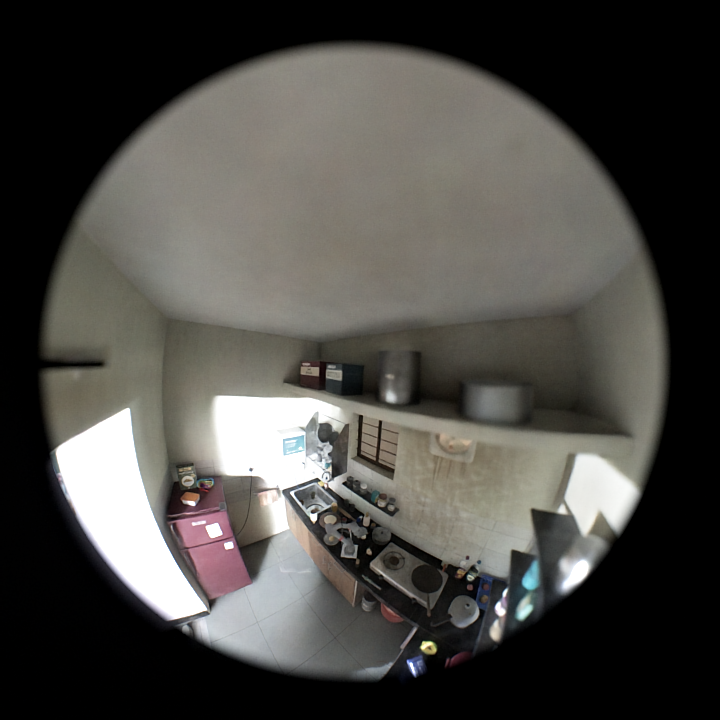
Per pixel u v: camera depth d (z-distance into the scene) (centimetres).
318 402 231.5
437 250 41.9
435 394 118.1
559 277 33.3
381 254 47.9
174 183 14.3
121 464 37.7
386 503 129.7
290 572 108.9
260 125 10.5
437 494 103.3
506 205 20.3
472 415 62.0
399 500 126.1
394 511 121.1
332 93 7.5
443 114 8.7
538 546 22.5
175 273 46.0
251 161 16.4
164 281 49.1
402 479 128.0
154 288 52.2
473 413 61.6
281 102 7.8
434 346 121.7
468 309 81.5
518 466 67.9
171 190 15.3
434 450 110.8
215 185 18.9
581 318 43.4
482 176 16.6
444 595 50.9
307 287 73.1
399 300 82.9
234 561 78.1
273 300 87.3
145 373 68.8
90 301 18.3
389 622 57.1
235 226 32.2
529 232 24.0
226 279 59.4
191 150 10.0
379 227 36.4
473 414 61.6
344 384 125.8
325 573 107.7
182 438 109.2
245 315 112.8
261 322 133.8
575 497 29.0
